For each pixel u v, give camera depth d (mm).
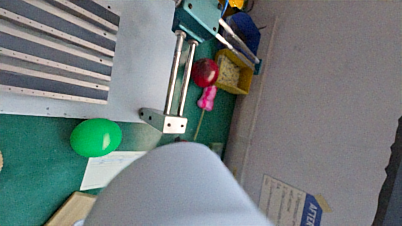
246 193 457
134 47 227
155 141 302
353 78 299
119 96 224
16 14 132
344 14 322
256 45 432
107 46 190
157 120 189
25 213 182
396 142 248
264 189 413
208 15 165
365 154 274
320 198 316
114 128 196
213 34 179
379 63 274
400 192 241
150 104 265
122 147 255
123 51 217
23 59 141
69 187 210
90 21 178
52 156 190
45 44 148
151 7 235
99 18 175
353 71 300
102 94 192
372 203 261
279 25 437
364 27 295
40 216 193
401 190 240
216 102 432
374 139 268
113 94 218
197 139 400
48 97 169
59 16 151
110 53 190
